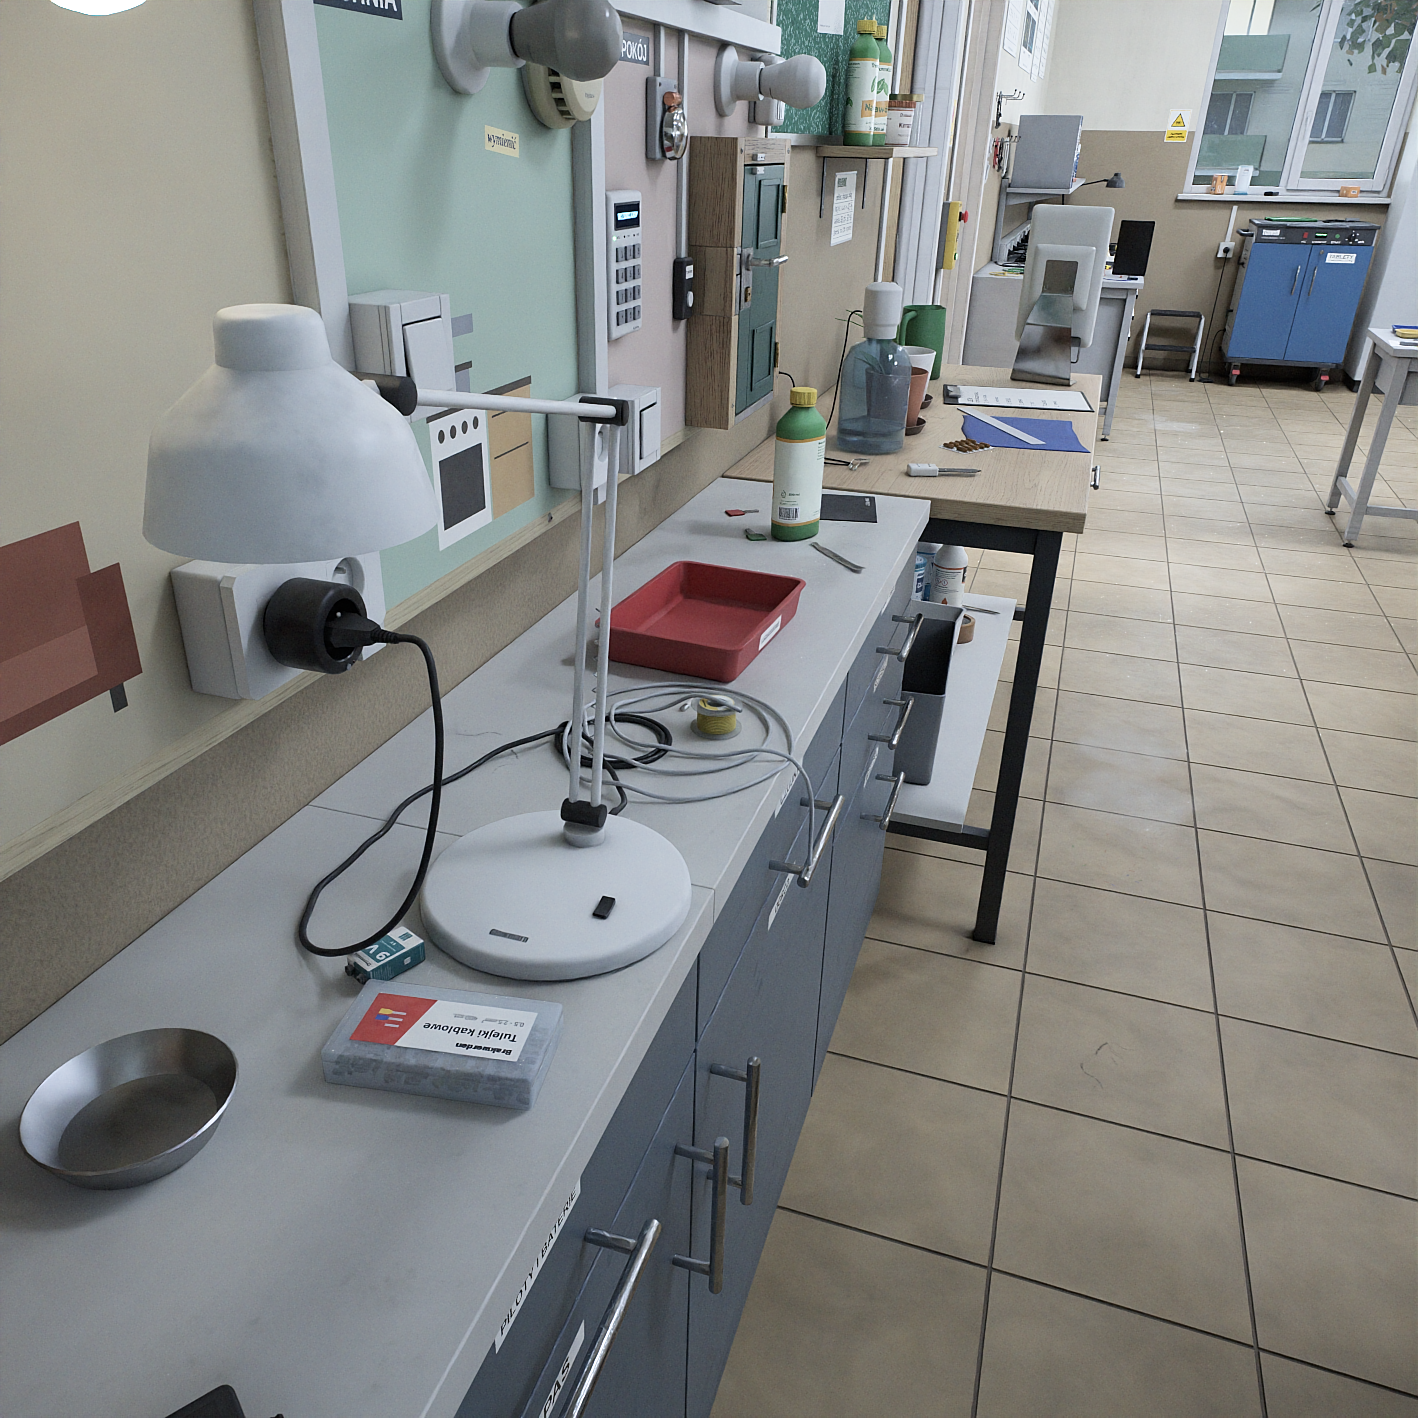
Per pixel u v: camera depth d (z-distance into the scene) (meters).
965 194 4.955
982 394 2.654
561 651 1.276
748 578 1.398
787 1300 1.533
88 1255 0.585
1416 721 3.159
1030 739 3.000
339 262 0.782
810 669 1.251
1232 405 7.028
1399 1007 2.099
